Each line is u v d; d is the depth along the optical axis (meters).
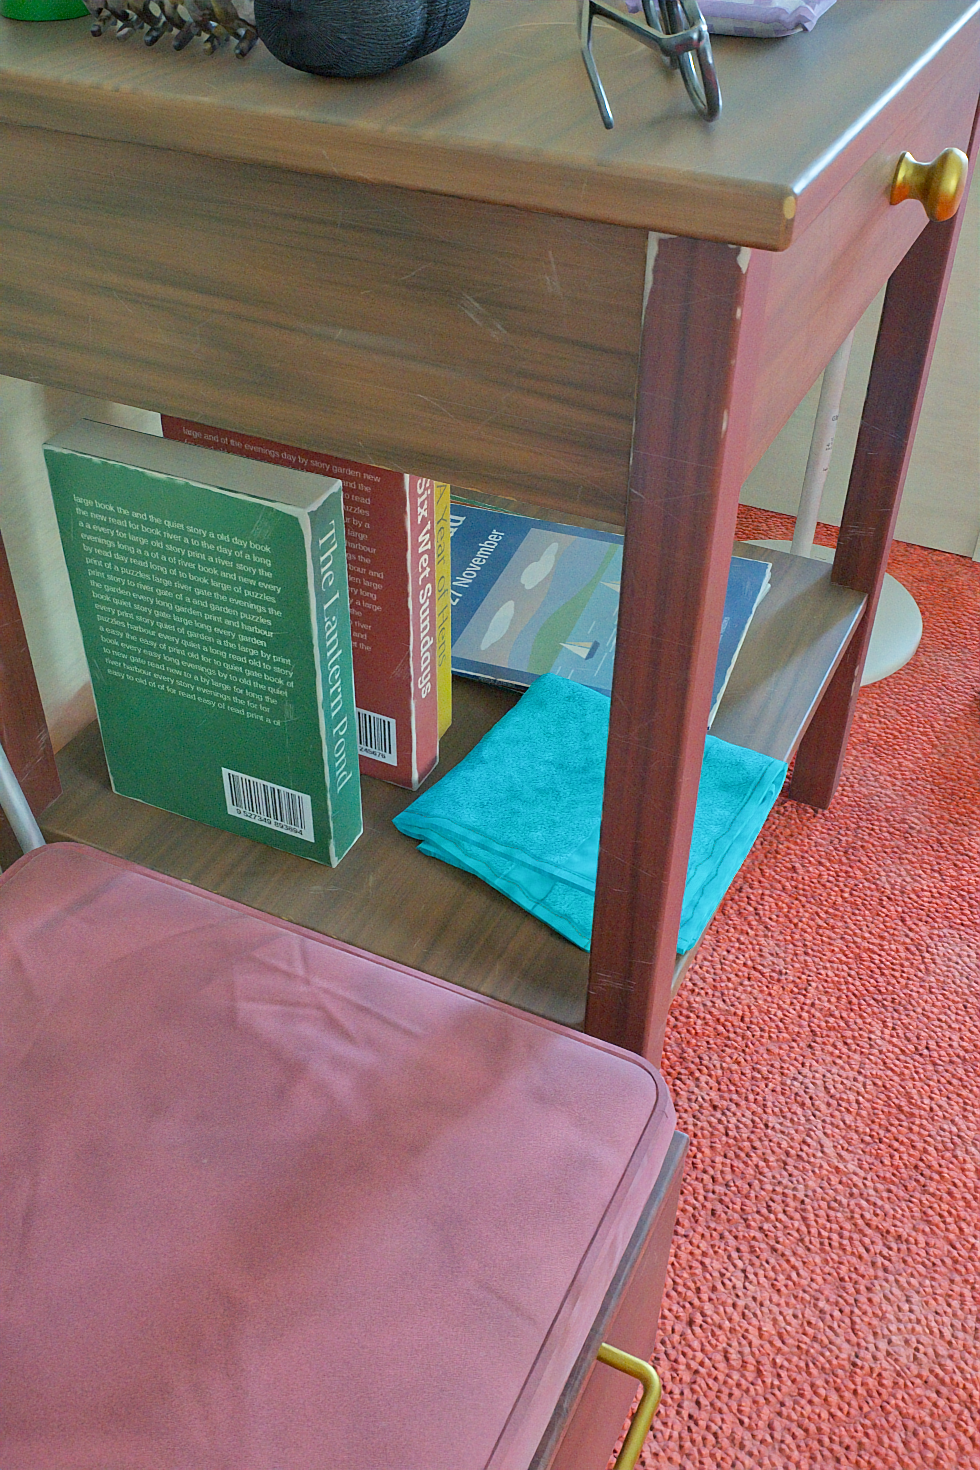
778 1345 0.790
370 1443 0.447
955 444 1.390
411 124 0.455
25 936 0.617
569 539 1.042
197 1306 0.480
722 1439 0.749
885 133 0.500
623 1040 0.681
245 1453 0.444
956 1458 0.742
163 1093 0.550
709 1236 0.843
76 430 0.703
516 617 0.960
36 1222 0.503
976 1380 0.775
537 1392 0.471
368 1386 0.460
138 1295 0.482
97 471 0.685
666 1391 0.769
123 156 0.525
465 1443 0.451
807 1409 0.762
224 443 0.747
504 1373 0.469
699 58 0.430
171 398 0.583
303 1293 0.483
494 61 0.520
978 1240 0.842
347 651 0.724
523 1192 0.520
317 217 0.503
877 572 1.000
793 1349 0.788
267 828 0.790
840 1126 0.905
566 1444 0.525
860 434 0.947
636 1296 0.589
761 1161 0.884
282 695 0.721
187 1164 0.525
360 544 0.745
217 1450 0.444
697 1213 0.855
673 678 0.542
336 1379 0.461
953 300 1.313
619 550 1.030
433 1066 0.562
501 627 0.950
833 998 0.989
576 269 0.470
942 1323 0.801
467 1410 0.458
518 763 0.834
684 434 0.481
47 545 0.863
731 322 0.451
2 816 0.816
